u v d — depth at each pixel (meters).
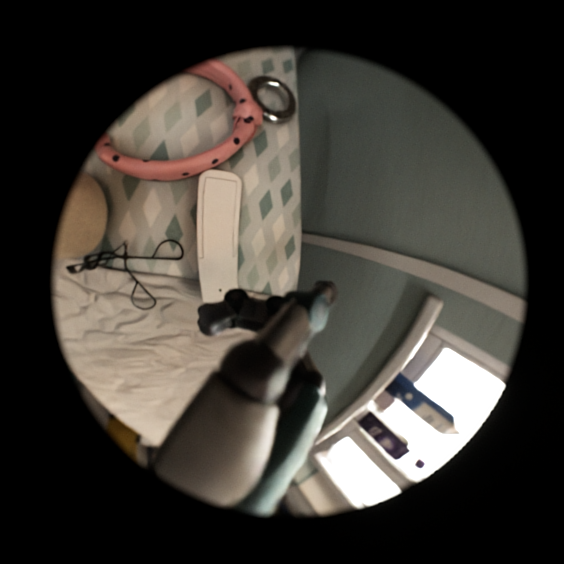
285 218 0.163
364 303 0.251
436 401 0.149
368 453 0.290
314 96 0.322
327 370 0.320
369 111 0.183
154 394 0.140
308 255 0.391
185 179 0.092
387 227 0.209
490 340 0.079
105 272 0.074
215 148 0.078
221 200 0.107
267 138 0.110
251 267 0.165
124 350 0.102
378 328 0.224
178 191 0.093
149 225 0.090
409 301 0.181
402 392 0.193
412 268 0.167
